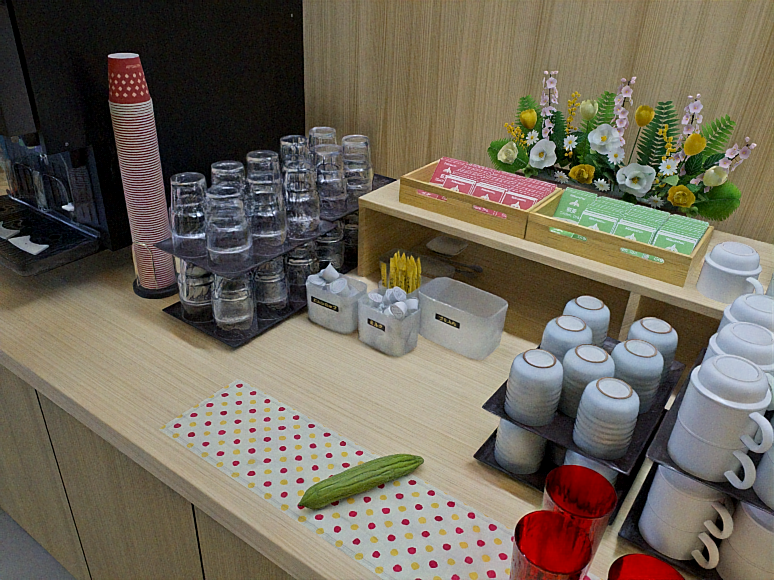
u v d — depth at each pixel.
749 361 0.727
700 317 1.354
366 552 0.811
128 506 1.169
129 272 1.429
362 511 0.868
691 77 1.258
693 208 1.181
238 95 1.488
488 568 0.798
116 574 1.373
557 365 0.868
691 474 0.755
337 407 1.055
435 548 0.820
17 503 1.639
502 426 0.925
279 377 1.119
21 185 1.476
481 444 0.992
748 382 0.694
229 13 1.394
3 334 1.200
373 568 0.791
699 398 0.721
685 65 1.256
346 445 0.977
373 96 1.724
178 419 1.013
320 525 0.845
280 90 1.592
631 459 0.829
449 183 1.312
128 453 0.993
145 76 1.278
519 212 1.189
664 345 0.938
